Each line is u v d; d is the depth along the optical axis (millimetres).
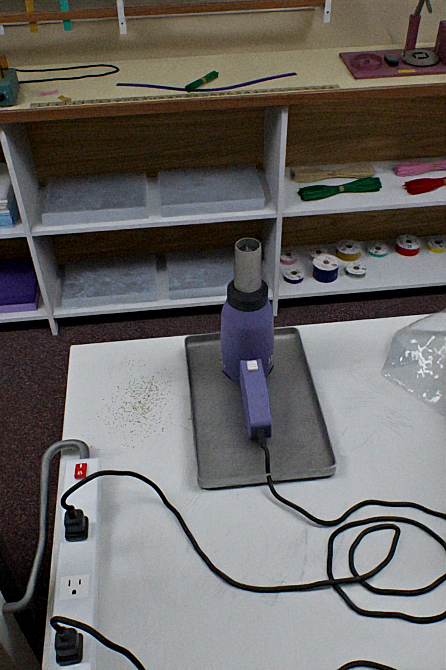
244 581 822
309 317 2541
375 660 750
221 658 755
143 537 870
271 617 789
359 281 2541
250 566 837
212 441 975
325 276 2514
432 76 1993
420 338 1143
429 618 778
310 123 2355
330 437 987
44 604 1722
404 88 1943
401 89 1944
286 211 2239
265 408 954
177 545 860
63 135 2283
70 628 713
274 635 773
